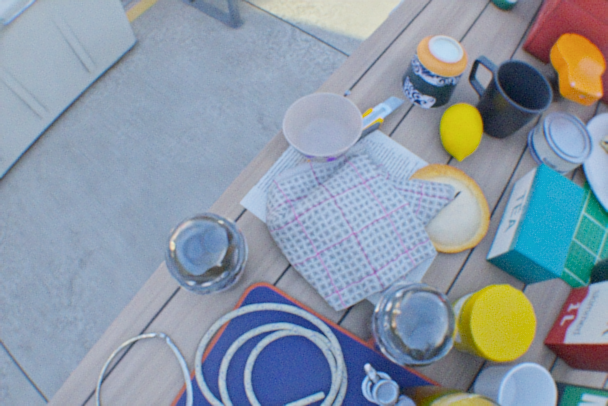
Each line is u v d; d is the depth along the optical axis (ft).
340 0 5.648
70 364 3.765
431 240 1.428
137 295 1.386
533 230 1.231
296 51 5.250
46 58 4.048
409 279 1.406
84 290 4.068
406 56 1.785
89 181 4.553
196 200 4.457
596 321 1.083
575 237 1.447
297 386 1.262
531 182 1.347
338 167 1.520
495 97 1.416
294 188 1.473
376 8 5.590
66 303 4.010
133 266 4.176
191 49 5.289
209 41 5.339
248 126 4.807
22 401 3.585
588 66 1.427
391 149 1.599
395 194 1.387
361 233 1.321
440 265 1.424
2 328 3.876
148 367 1.291
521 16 1.926
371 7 5.597
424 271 1.416
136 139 4.759
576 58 1.441
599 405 0.877
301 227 1.334
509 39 1.852
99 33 4.525
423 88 1.574
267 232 1.474
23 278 4.101
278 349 1.308
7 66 3.633
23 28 3.519
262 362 1.292
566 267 1.402
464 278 1.404
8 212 4.406
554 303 1.359
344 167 1.458
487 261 1.422
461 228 1.388
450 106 1.682
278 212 1.382
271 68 5.139
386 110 1.620
